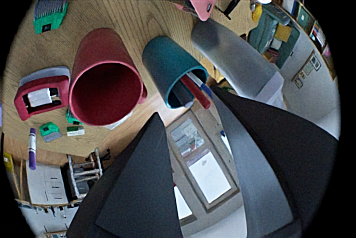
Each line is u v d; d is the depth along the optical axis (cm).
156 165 5.6
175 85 16.4
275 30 92.1
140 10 11.5
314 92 64.6
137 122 183.1
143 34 15.1
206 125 236.2
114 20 10.7
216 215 173.4
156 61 14.9
